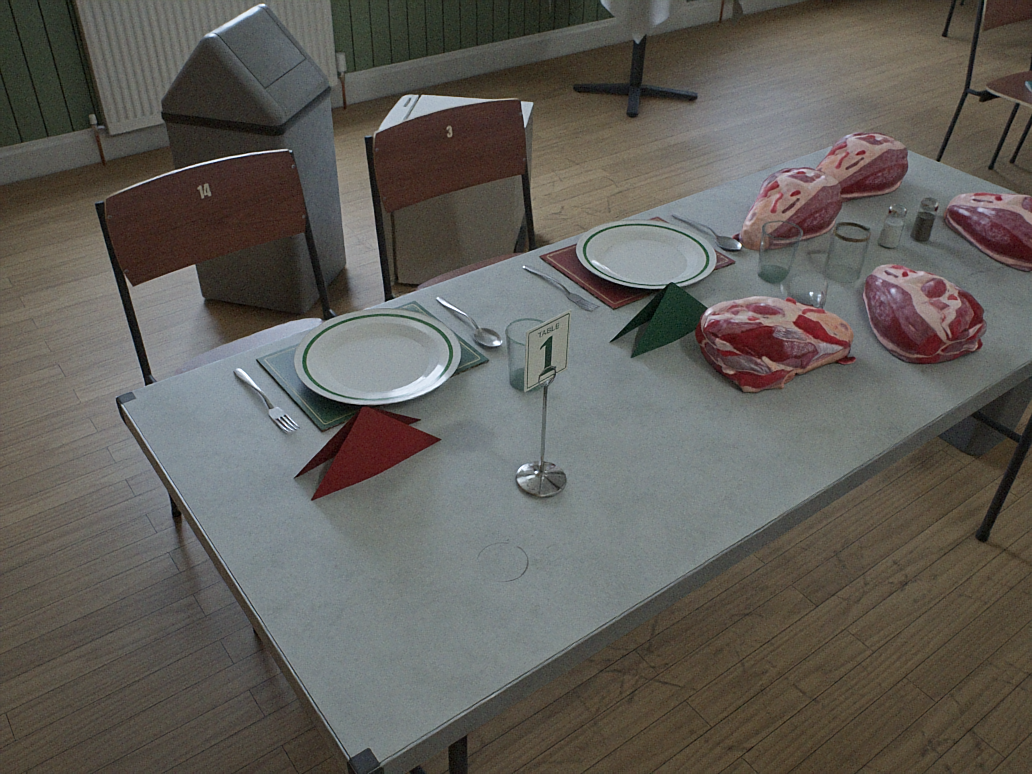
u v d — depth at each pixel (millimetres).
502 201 2860
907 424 1393
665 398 1433
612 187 3723
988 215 1796
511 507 1241
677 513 1237
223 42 2490
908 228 1894
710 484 1282
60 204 3530
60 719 1802
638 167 3879
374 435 1273
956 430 2463
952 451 2478
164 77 3745
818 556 2173
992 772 1746
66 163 3760
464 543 1188
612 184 3745
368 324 1545
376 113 4306
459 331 1570
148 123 3798
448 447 1334
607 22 5085
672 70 4848
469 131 2197
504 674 1033
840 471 1308
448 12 4475
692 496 1263
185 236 1908
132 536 2187
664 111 4386
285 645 1059
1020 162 3993
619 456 1325
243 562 1156
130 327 1907
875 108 4468
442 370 1442
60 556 2133
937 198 2007
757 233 1789
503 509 1237
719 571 1201
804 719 1830
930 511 2297
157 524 2219
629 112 4296
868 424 1391
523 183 2348
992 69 4960
